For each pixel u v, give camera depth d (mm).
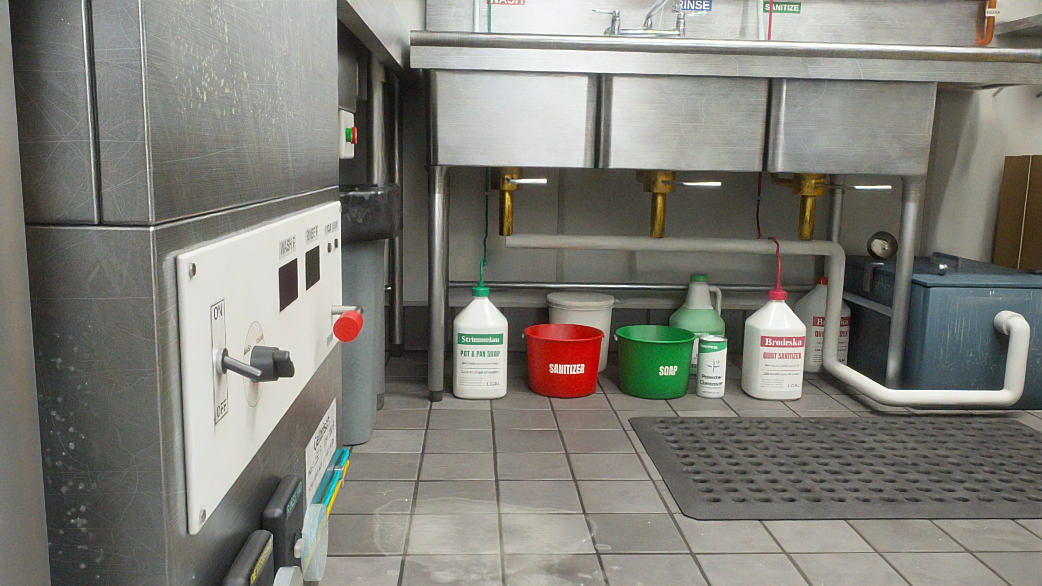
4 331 400
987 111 2747
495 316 2222
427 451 1838
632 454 1847
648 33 2554
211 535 583
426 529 1456
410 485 1650
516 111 2069
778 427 2024
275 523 717
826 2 2641
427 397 2245
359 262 1777
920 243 2807
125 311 478
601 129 2103
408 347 2762
